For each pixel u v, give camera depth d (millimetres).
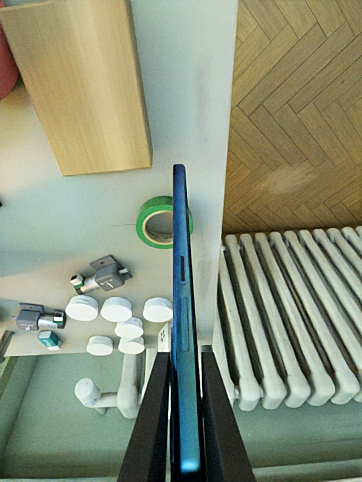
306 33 739
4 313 358
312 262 956
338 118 900
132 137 178
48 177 227
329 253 941
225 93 189
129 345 402
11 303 344
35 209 248
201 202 251
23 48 142
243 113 877
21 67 148
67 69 150
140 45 168
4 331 386
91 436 656
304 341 685
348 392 596
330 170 1032
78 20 136
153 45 168
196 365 80
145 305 349
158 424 52
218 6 157
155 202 237
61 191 236
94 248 284
